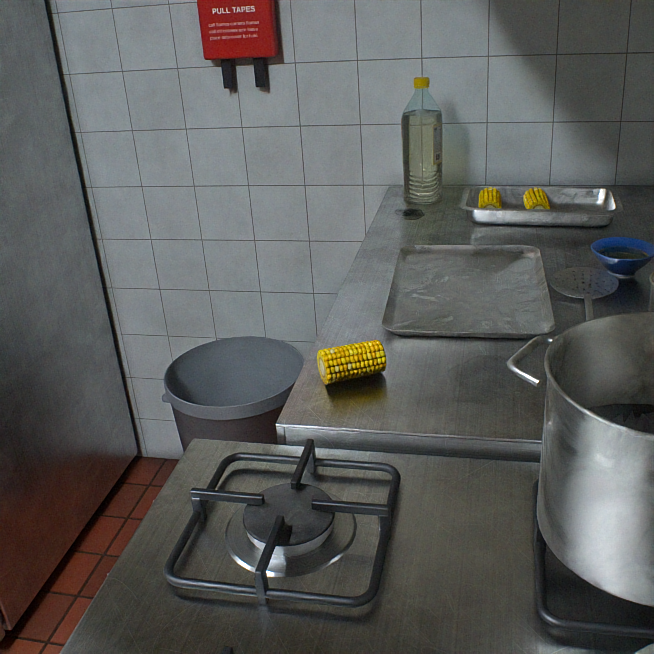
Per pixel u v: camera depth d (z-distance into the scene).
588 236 1.460
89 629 0.692
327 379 1.000
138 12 1.793
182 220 2.022
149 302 2.162
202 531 0.806
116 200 2.036
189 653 0.662
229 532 0.797
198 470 0.904
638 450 0.561
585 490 0.613
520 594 0.698
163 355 2.236
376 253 1.448
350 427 0.927
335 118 1.813
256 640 0.671
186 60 1.823
